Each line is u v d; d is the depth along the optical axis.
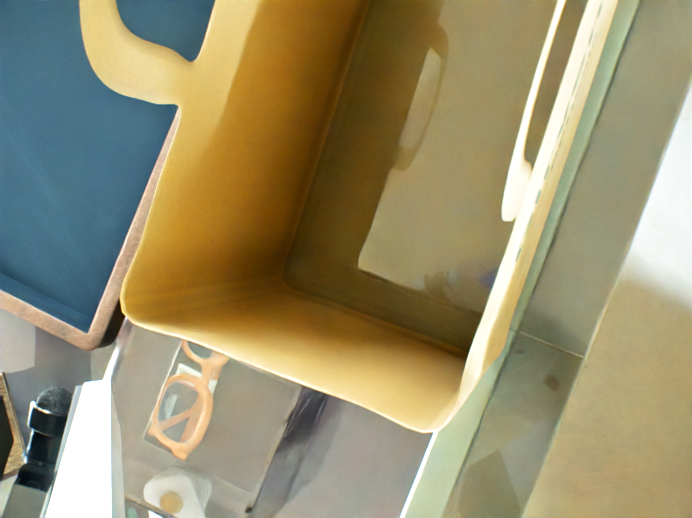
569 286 0.525
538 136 0.519
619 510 1.379
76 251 0.570
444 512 0.545
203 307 0.432
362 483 0.756
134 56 0.313
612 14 0.496
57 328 0.558
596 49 0.480
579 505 1.392
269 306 0.482
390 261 0.538
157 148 0.557
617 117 0.517
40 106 0.573
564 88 0.348
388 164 0.537
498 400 0.535
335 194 0.545
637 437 1.371
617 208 0.518
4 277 0.580
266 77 0.429
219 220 0.433
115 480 0.210
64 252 0.572
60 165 0.571
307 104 0.495
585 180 0.522
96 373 0.803
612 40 0.516
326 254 0.547
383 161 0.537
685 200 1.348
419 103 0.532
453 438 0.541
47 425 0.236
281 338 0.415
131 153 0.561
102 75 0.298
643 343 1.366
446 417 0.366
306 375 0.366
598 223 0.521
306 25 0.454
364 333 0.488
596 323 0.523
